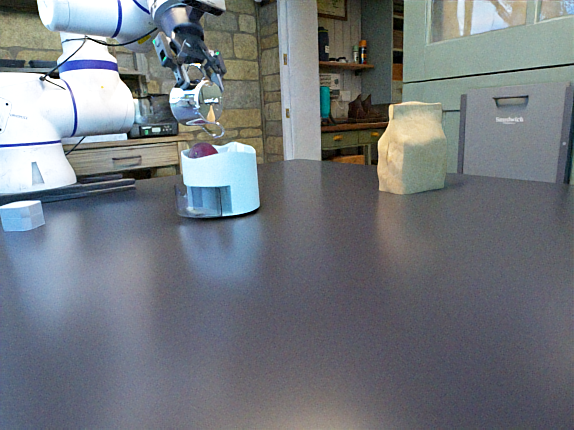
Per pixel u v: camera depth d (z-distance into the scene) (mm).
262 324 352
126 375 287
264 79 2609
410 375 274
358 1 3288
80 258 547
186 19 696
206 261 515
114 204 907
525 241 535
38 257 558
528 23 1163
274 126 2600
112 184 1061
